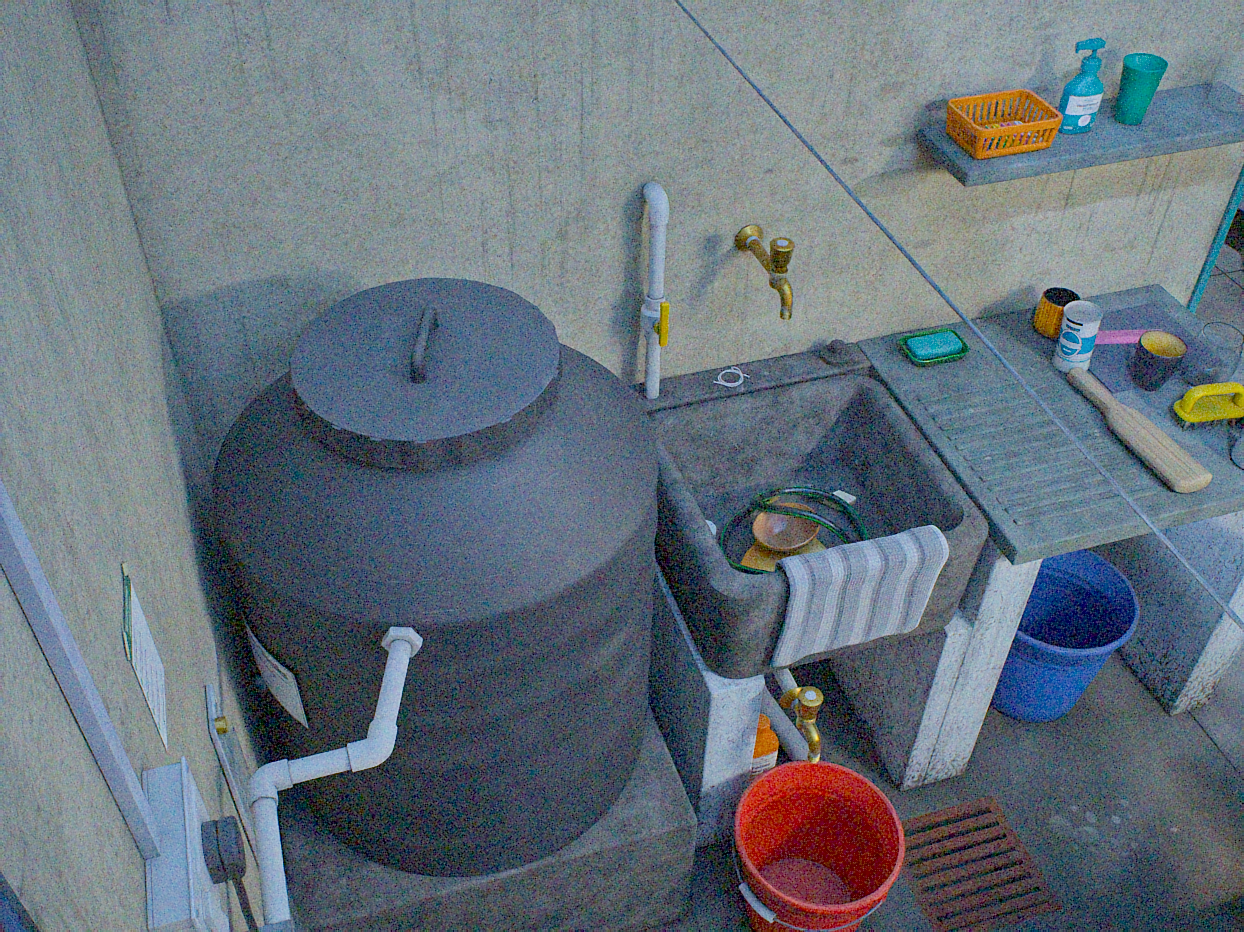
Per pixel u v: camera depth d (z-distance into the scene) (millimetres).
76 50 1534
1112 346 2380
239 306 1951
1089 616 2647
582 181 1985
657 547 2251
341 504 1595
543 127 1901
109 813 858
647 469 1756
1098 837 2431
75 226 1249
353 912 1958
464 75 1806
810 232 2194
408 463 1566
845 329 2376
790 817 2317
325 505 1602
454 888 1991
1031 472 2119
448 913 2033
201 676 1490
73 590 893
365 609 1566
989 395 2268
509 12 1763
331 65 1738
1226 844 2419
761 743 2375
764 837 2319
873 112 2062
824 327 2357
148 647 1150
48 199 1125
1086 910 2318
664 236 2035
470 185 1930
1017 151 2027
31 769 688
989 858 2399
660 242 2037
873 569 1956
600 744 1923
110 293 1398
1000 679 2582
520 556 1592
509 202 1971
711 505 2346
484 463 1600
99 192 1480
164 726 1148
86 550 969
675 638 2226
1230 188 2431
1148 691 2696
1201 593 2466
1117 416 2181
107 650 968
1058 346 2311
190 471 1846
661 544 2214
